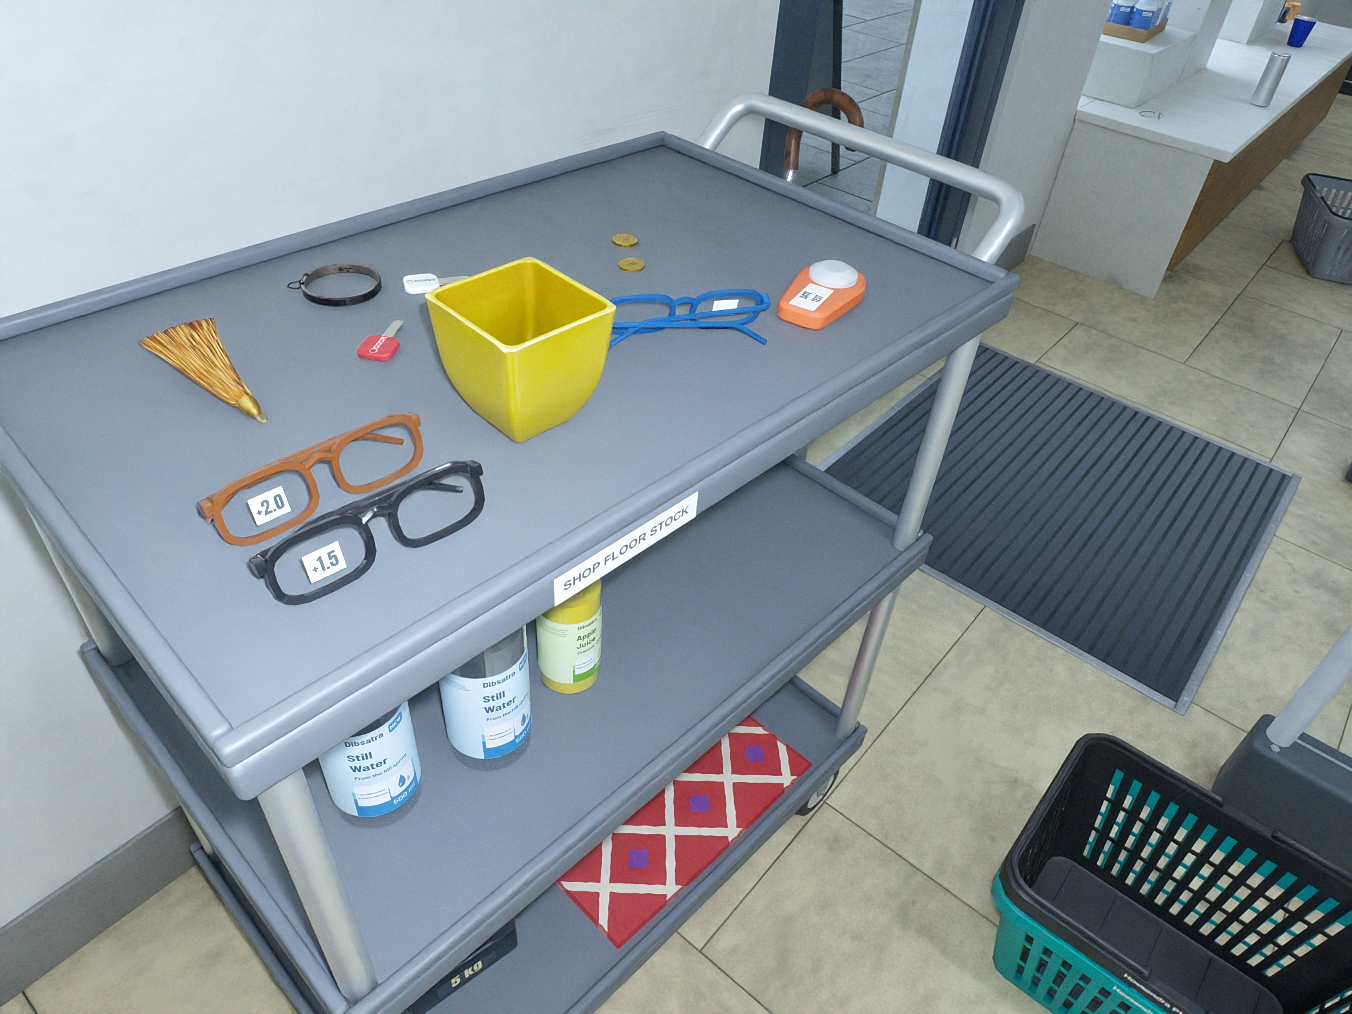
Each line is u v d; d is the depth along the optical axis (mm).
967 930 1277
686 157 1029
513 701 736
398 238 826
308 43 869
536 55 1085
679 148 1033
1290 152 3747
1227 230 3316
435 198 867
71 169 763
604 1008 1167
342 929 565
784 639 920
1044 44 2283
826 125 976
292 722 423
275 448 587
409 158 1017
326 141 931
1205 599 1816
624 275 801
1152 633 1734
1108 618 1756
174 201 842
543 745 807
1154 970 1216
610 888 1083
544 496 569
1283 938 1296
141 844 1172
